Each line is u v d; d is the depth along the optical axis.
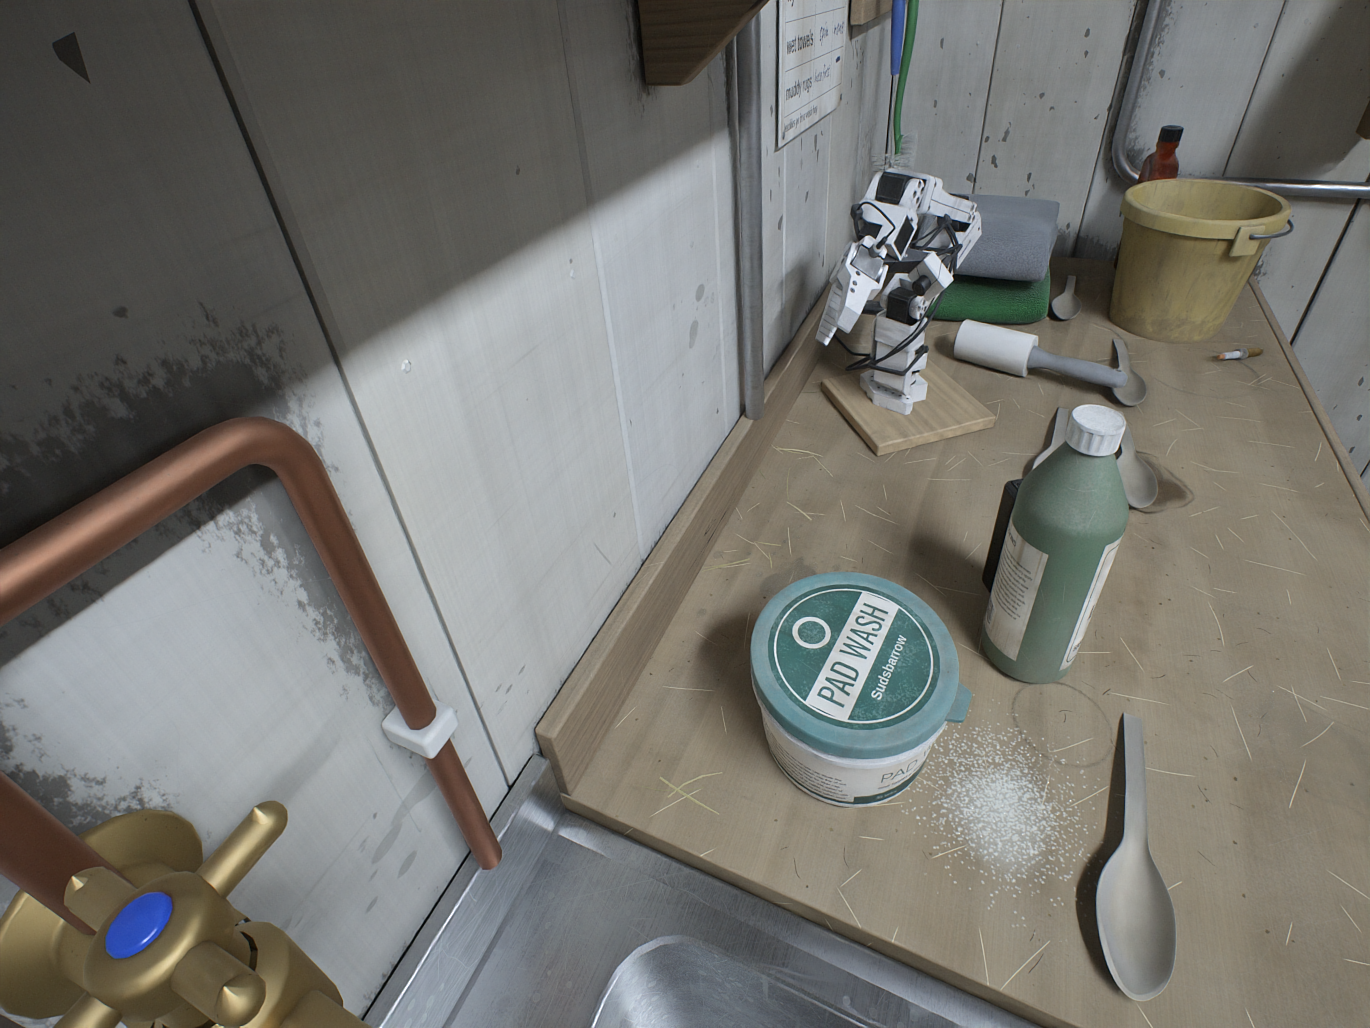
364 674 0.315
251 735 0.267
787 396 0.855
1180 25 1.020
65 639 0.204
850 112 0.978
